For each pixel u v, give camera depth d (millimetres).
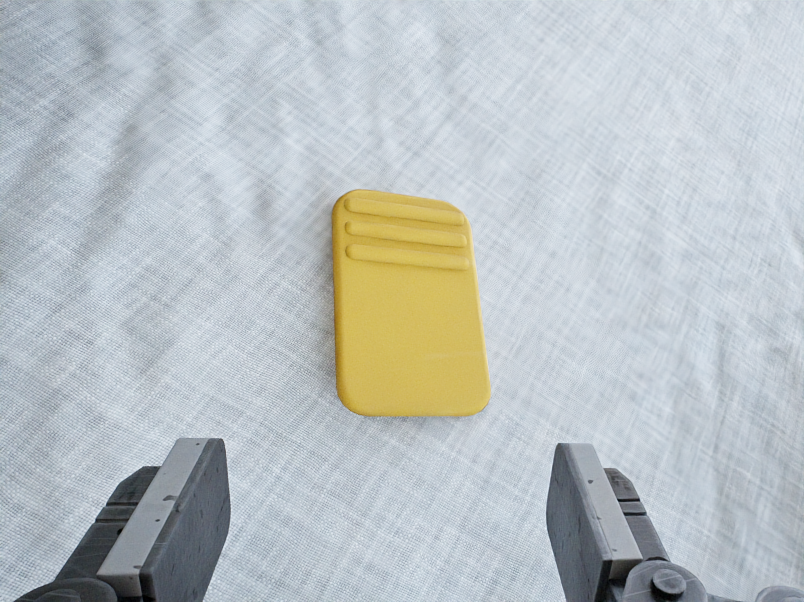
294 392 230
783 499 302
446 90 319
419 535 227
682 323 321
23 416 194
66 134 233
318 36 300
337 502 221
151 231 232
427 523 230
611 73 379
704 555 272
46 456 192
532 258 299
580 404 277
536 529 246
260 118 269
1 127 225
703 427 300
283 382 230
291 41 292
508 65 345
